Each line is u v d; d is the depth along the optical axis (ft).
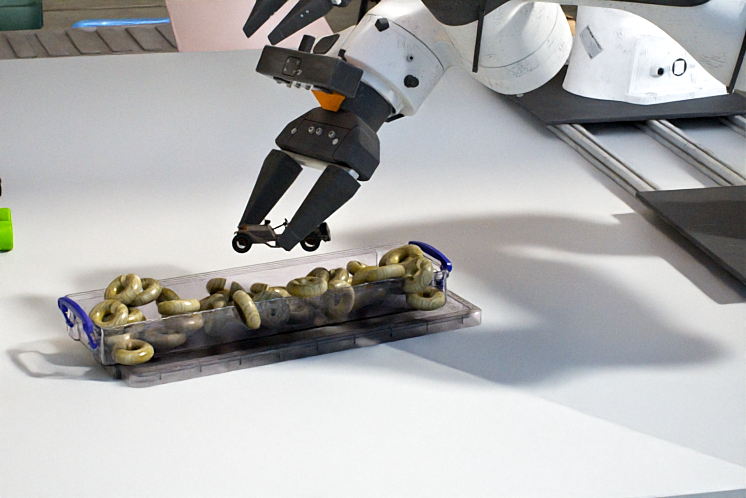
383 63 5.413
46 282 6.025
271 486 4.616
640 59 7.970
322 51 5.637
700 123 8.001
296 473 4.687
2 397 5.132
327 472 4.694
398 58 5.422
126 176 7.179
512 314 5.775
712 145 7.665
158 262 6.220
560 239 6.482
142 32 16.865
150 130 7.829
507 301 5.886
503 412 5.058
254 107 8.211
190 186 7.058
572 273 6.144
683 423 4.997
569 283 6.050
